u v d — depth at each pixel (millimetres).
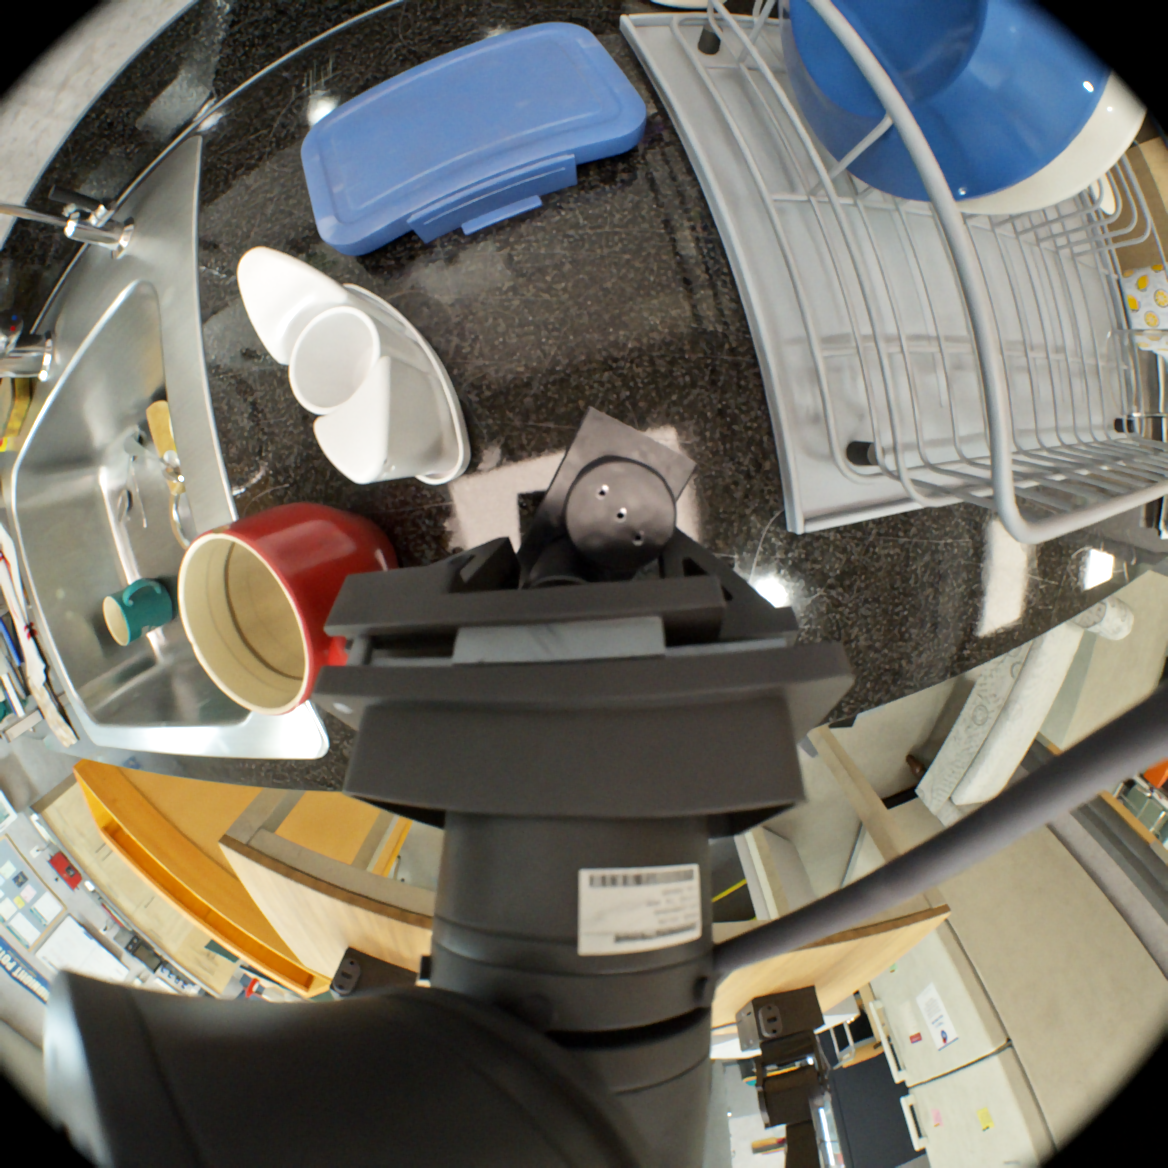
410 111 113
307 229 158
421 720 70
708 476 193
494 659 75
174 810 742
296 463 203
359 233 138
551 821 58
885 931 287
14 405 164
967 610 201
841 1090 943
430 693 69
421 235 154
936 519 187
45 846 1181
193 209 141
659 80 111
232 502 212
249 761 287
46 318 155
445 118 115
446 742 66
